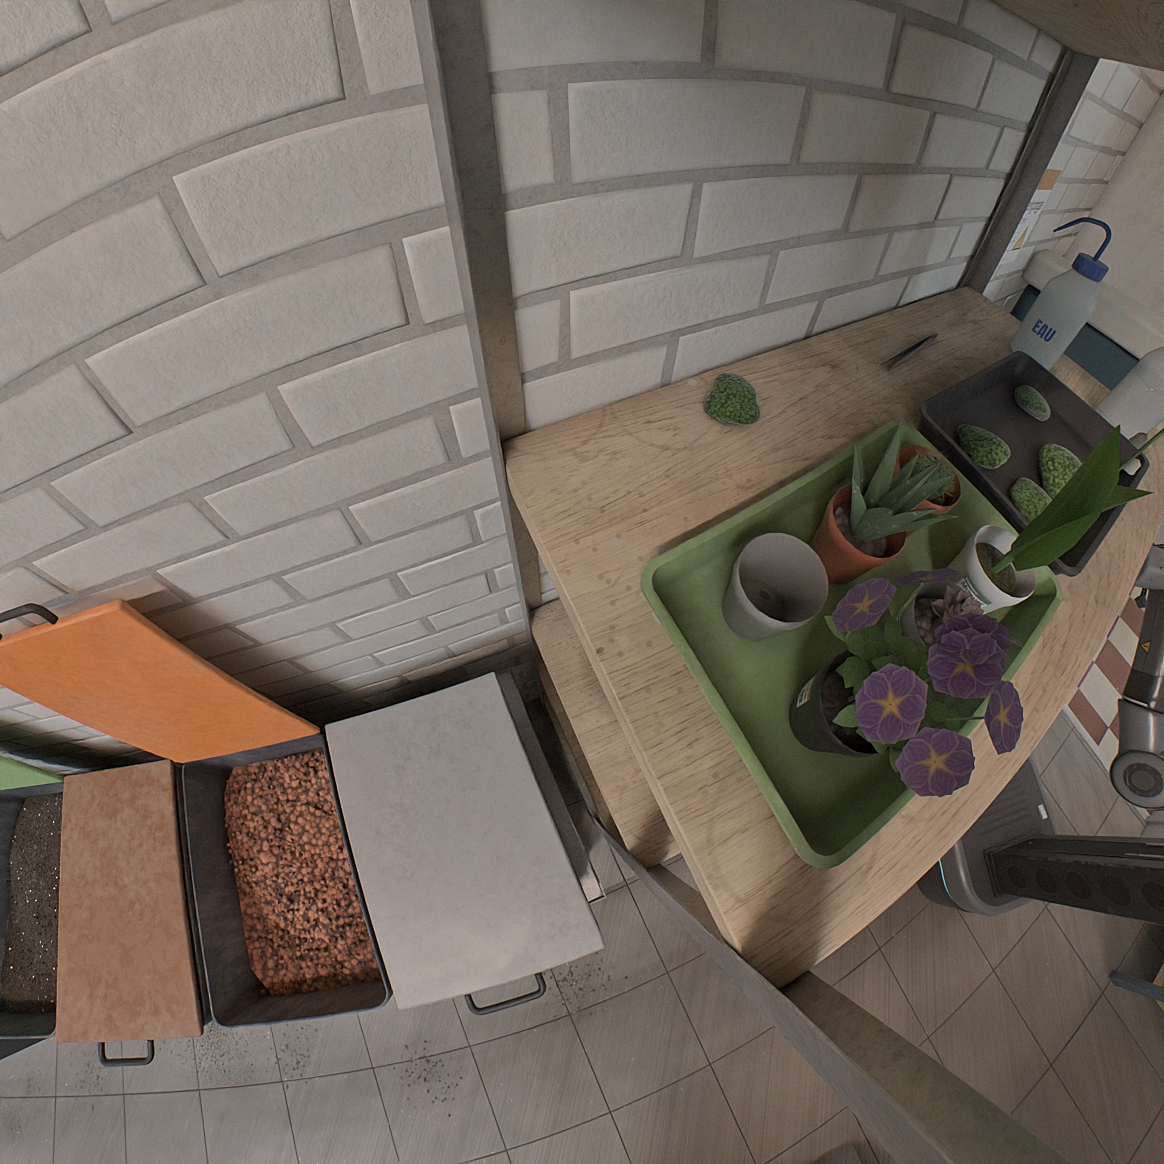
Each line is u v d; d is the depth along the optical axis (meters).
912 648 0.167
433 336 0.312
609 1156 0.446
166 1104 0.477
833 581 0.270
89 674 0.360
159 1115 0.454
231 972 0.386
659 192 0.285
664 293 0.354
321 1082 0.578
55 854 0.488
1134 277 0.543
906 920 0.694
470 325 0.294
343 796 0.543
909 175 0.342
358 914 0.496
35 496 0.257
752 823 0.188
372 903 0.437
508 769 0.564
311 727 0.599
